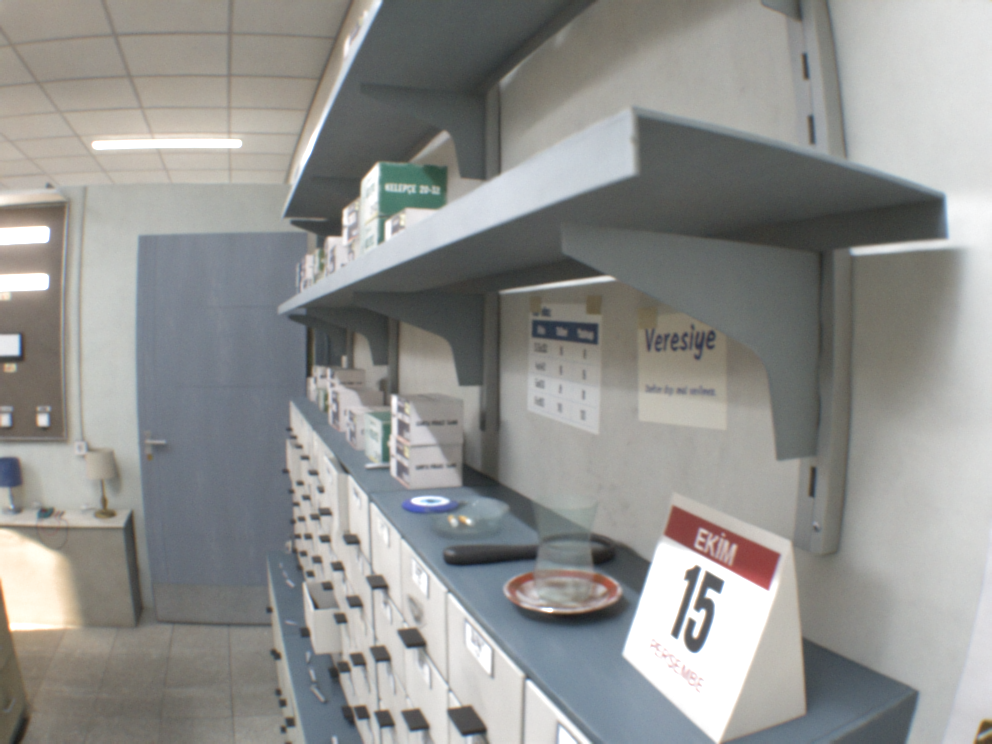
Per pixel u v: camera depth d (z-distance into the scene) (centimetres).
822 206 41.4
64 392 335.9
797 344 45.2
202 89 361.1
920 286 39.6
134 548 355.6
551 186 32.9
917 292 39.9
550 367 93.9
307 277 207.9
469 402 125.5
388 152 156.3
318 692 141.1
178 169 549.2
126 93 347.9
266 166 565.5
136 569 354.5
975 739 29.8
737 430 58.4
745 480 57.3
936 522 38.0
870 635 42.6
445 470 106.9
